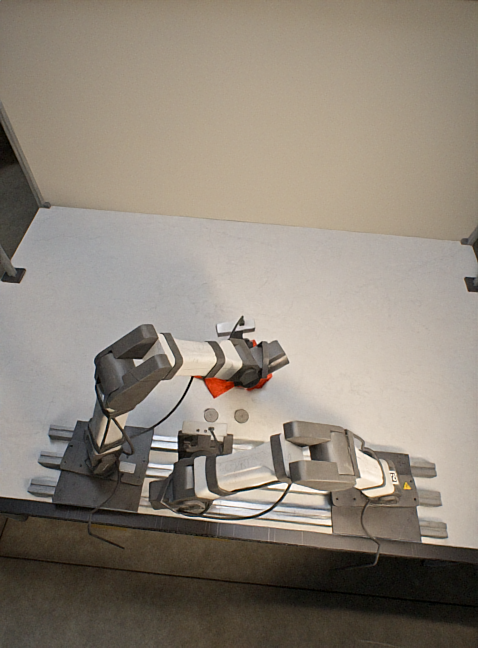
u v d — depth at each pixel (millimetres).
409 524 873
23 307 1224
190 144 1230
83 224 1438
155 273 1315
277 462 585
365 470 670
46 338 1164
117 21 975
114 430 755
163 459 977
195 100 1116
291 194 1346
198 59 1028
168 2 933
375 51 974
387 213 1371
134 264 1335
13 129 1243
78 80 1101
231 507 896
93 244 1383
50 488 908
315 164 1244
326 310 1247
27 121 1218
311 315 1235
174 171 1316
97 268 1321
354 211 1378
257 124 1156
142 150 1263
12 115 1206
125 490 900
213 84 1076
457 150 1160
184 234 1421
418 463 955
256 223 1463
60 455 945
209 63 1033
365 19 923
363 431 1029
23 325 1187
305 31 954
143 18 965
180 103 1127
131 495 894
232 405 1061
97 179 1372
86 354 1137
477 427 1042
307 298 1272
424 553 876
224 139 1205
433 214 1355
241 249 1387
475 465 985
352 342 1183
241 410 1049
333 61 1001
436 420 1050
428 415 1058
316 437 600
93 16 972
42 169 1359
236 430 1023
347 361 1146
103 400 648
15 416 1028
